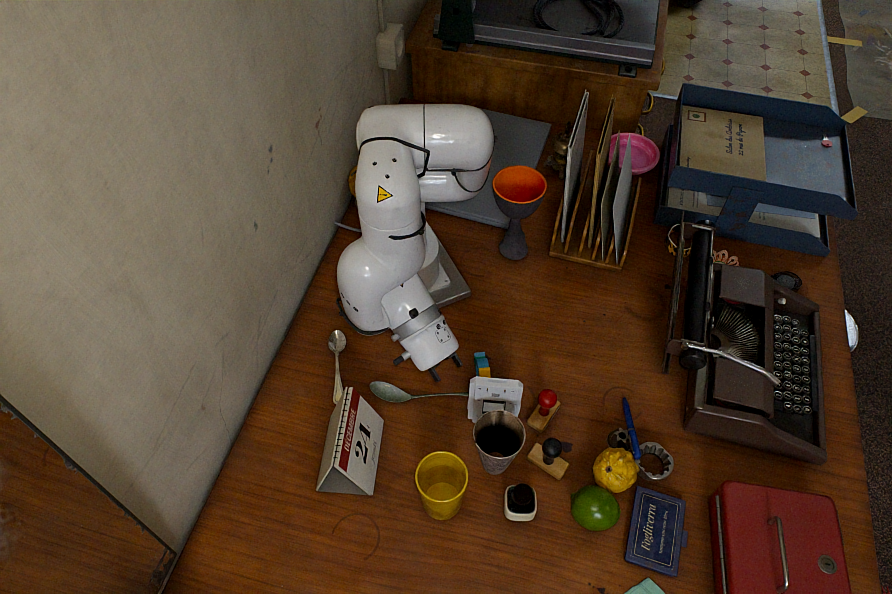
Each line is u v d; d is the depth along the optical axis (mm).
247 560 935
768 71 2856
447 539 951
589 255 1256
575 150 1150
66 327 635
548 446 960
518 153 1415
